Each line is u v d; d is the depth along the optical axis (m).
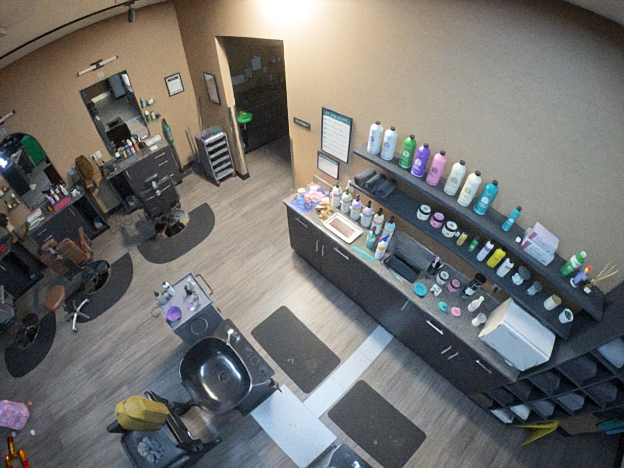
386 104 1.590
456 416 1.993
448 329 1.726
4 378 1.958
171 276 3.098
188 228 3.598
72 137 2.718
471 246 1.533
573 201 0.964
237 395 1.614
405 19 1.114
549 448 1.552
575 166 0.876
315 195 2.606
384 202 1.867
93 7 0.962
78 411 1.940
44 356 2.271
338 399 2.209
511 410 1.636
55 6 0.535
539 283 1.253
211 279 3.071
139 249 3.374
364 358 2.450
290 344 2.565
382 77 1.479
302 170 2.818
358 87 1.665
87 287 2.943
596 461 1.263
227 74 2.904
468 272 1.843
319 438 1.981
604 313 0.886
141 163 3.463
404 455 1.821
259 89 4.571
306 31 1.638
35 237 2.650
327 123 2.106
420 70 1.266
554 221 1.108
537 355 1.216
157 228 3.600
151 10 2.437
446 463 1.717
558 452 1.491
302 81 2.011
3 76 1.547
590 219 0.915
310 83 1.963
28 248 2.878
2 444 1.415
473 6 0.819
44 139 2.405
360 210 2.437
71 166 2.922
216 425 2.044
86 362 2.318
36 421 1.738
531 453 1.579
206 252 3.329
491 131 1.166
